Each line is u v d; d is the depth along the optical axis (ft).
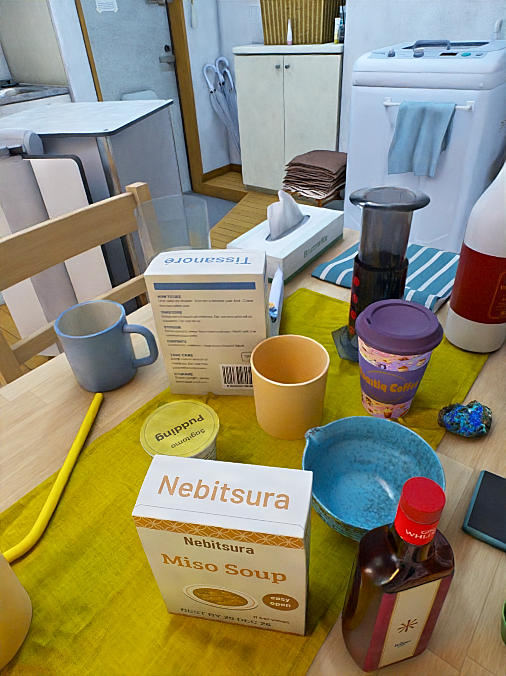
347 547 1.227
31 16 6.393
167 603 1.077
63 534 1.307
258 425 1.611
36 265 2.587
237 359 1.628
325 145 9.042
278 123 9.472
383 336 1.368
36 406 1.764
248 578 0.923
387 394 1.503
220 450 1.529
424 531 0.712
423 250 2.645
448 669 0.995
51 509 1.348
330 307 2.221
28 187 3.272
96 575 1.204
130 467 1.484
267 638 1.060
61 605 1.146
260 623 1.051
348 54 7.967
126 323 1.764
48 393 1.823
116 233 2.955
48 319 4.023
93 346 1.658
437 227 6.511
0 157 3.116
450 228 6.393
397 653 0.947
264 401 1.468
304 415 1.471
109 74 9.195
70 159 3.132
